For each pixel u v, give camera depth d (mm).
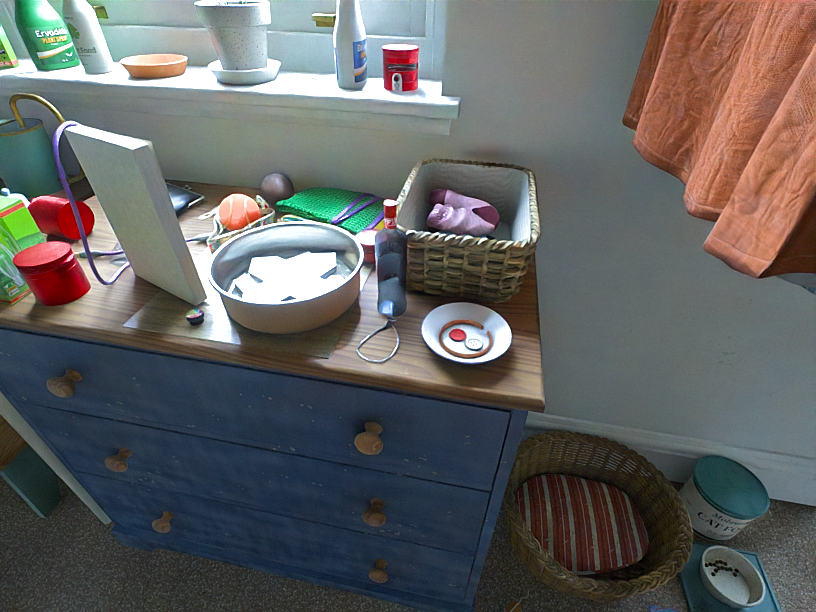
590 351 1016
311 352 518
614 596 945
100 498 932
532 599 979
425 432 563
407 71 745
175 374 594
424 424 553
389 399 536
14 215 590
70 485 969
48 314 571
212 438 686
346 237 622
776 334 894
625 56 658
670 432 1126
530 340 543
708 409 1053
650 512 1076
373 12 814
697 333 929
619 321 949
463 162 742
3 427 1040
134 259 613
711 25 442
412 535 749
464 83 724
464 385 484
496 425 526
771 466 1099
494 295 585
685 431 1113
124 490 879
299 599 974
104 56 842
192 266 555
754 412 1030
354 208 759
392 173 845
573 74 686
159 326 552
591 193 793
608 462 1141
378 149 821
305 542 859
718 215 412
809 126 268
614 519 1047
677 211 783
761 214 303
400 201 613
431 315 544
